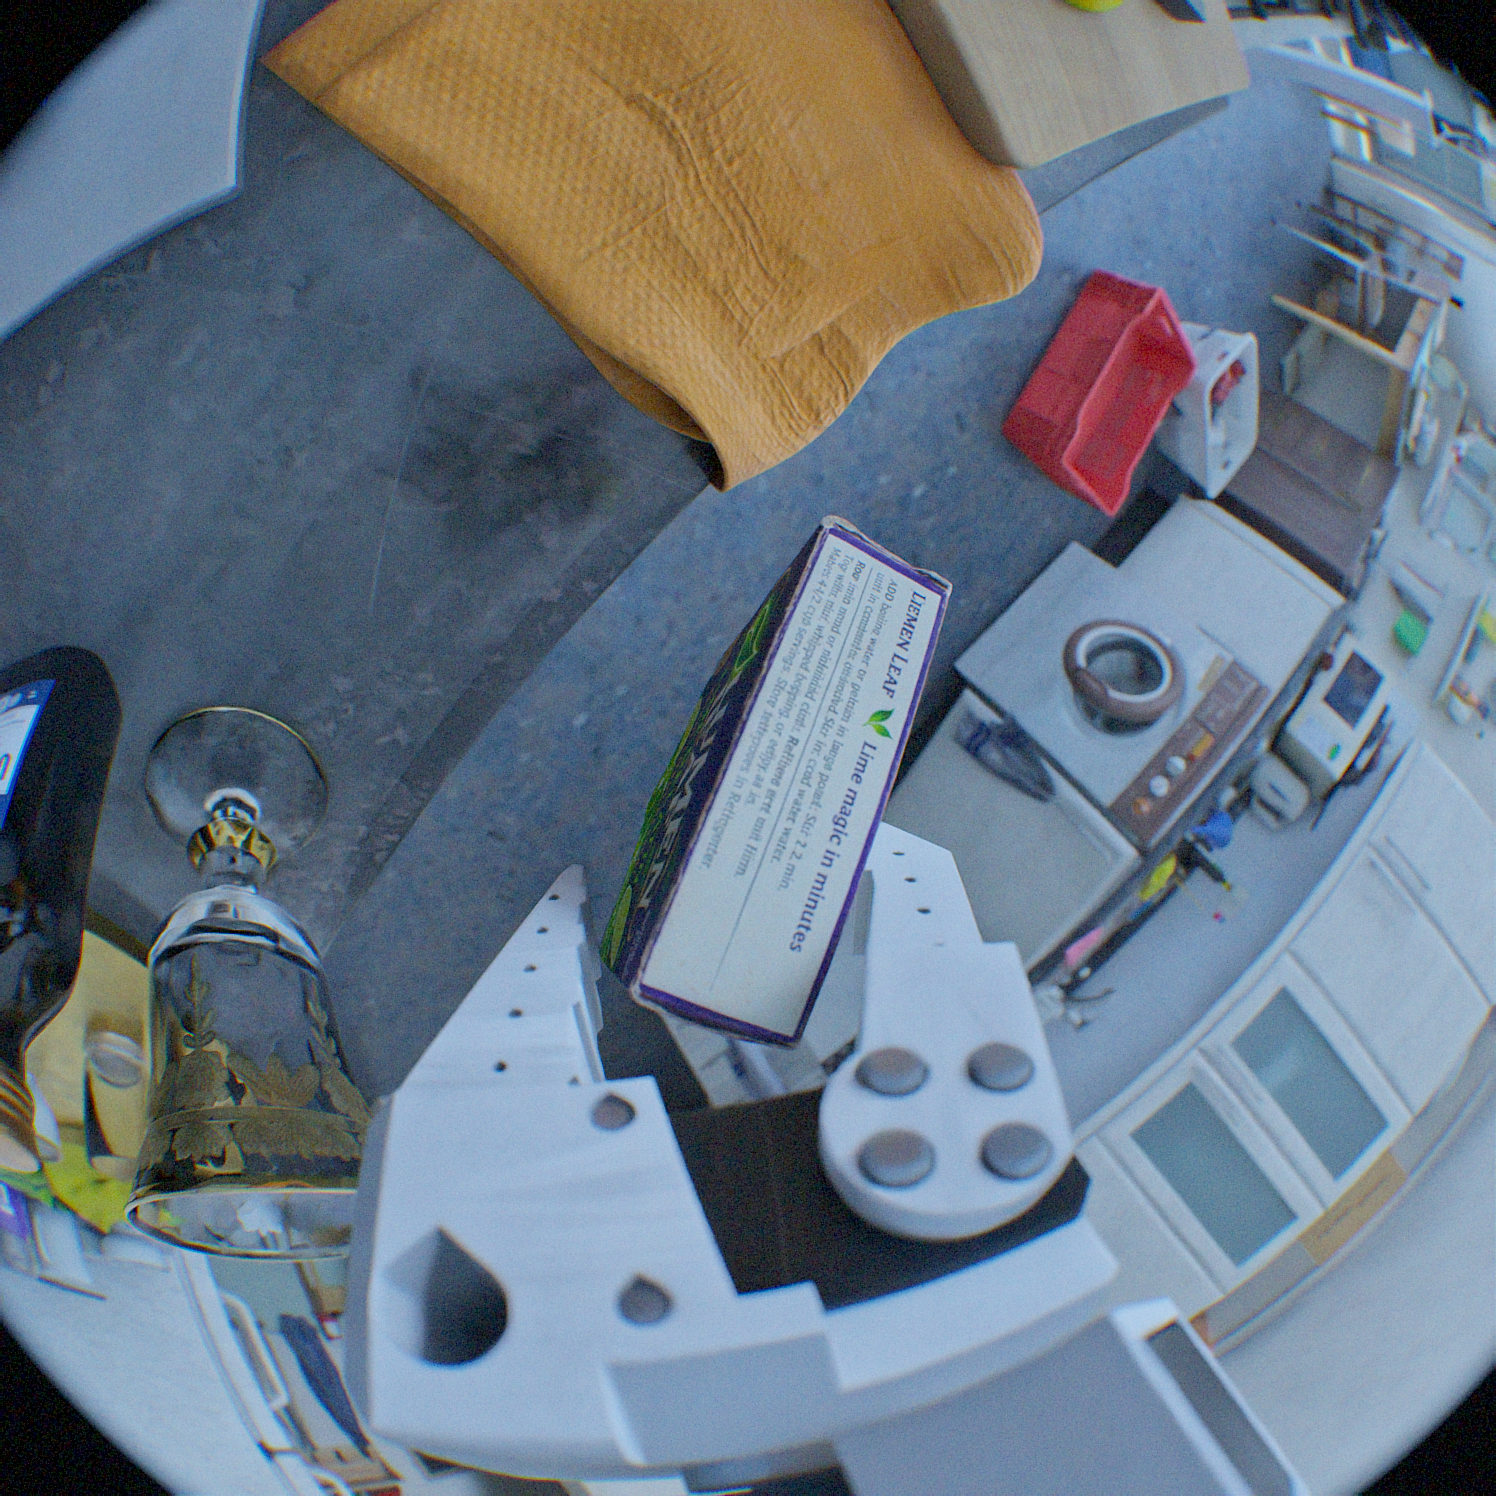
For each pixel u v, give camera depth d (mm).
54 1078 148
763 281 157
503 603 190
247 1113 78
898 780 2167
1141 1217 1366
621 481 184
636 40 84
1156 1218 1338
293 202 78
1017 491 1685
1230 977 1792
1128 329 1199
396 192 93
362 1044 1746
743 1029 89
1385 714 1491
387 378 126
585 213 119
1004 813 1772
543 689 1323
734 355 168
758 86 107
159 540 110
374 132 75
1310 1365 590
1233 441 1808
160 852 158
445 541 166
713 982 88
